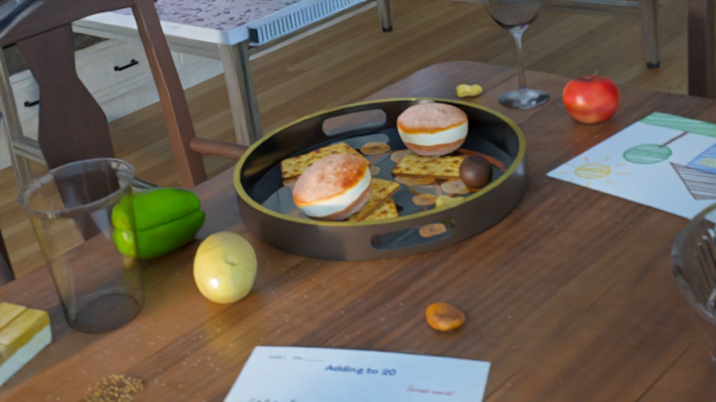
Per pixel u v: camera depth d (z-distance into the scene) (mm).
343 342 912
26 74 3512
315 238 1054
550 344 860
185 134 1694
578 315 893
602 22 4014
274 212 1090
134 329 991
